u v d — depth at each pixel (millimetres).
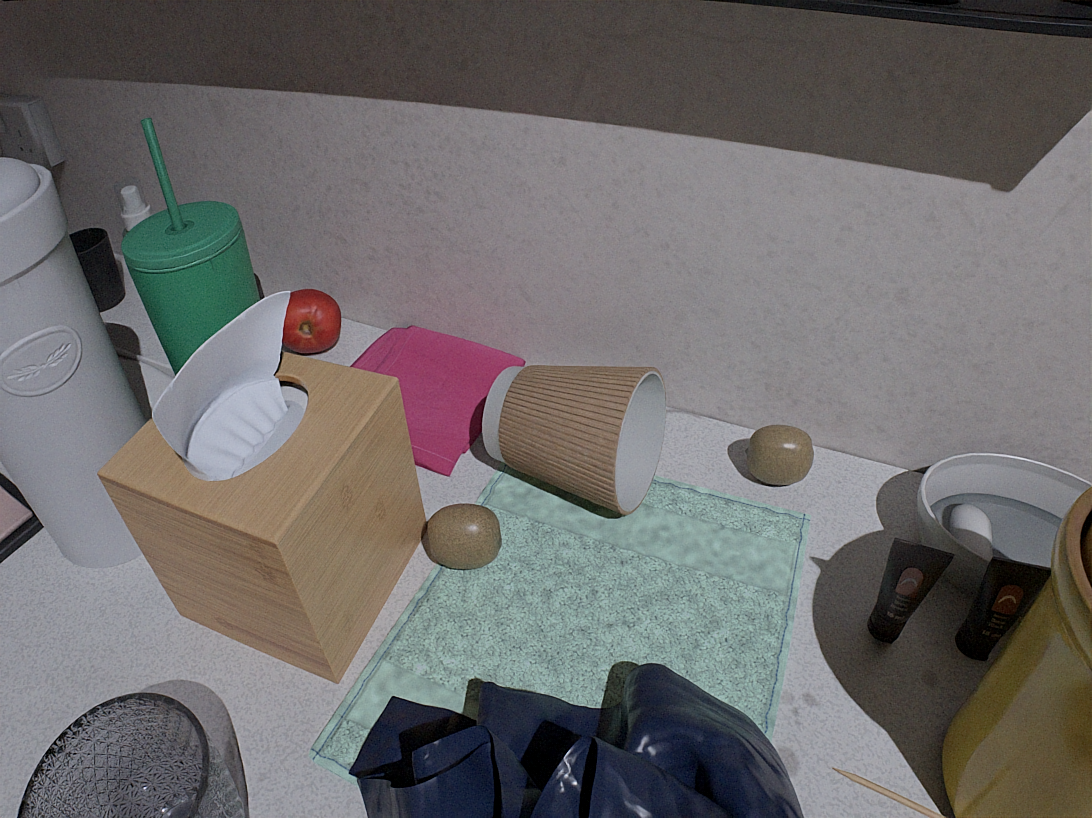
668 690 359
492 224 598
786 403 554
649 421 549
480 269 631
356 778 375
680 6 433
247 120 668
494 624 452
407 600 476
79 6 695
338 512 399
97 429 458
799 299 502
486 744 332
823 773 359
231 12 605
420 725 390
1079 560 258
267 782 378
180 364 508
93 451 459
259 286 692
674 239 526
